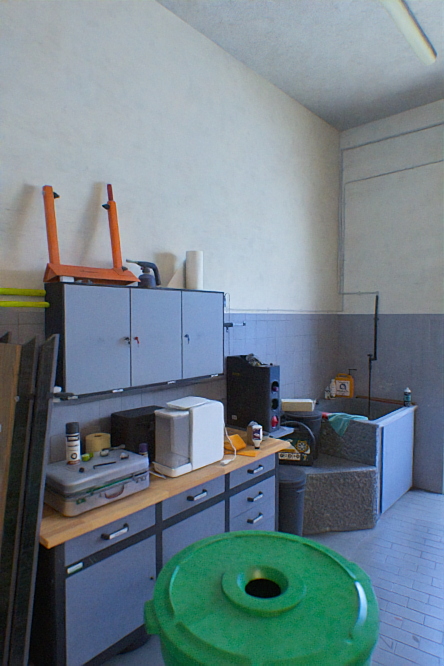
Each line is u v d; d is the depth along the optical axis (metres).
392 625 2.293
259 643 1.085
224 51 3.158
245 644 1.081
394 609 2.418
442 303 3.934
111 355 2.274
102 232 2.434
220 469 2.356
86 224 2.357
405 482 3.898
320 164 4.281
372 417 4.287
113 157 2.473
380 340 4.335
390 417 3.596
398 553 2.987
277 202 3.736
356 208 4.470
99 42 2.381
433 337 3.990
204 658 1.037
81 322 2.136
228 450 2.651
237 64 3.274
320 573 1.380
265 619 1.170
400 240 4.173
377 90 3.722
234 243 3.315
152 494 2.026
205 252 3.074
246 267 3.437
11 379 1.613
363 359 4.466
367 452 3.431
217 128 3.128
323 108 4.046
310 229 4.174
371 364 4.409
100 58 2.389
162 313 2.532
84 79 2.320
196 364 2.761
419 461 4.115
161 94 2.725
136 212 2.607
